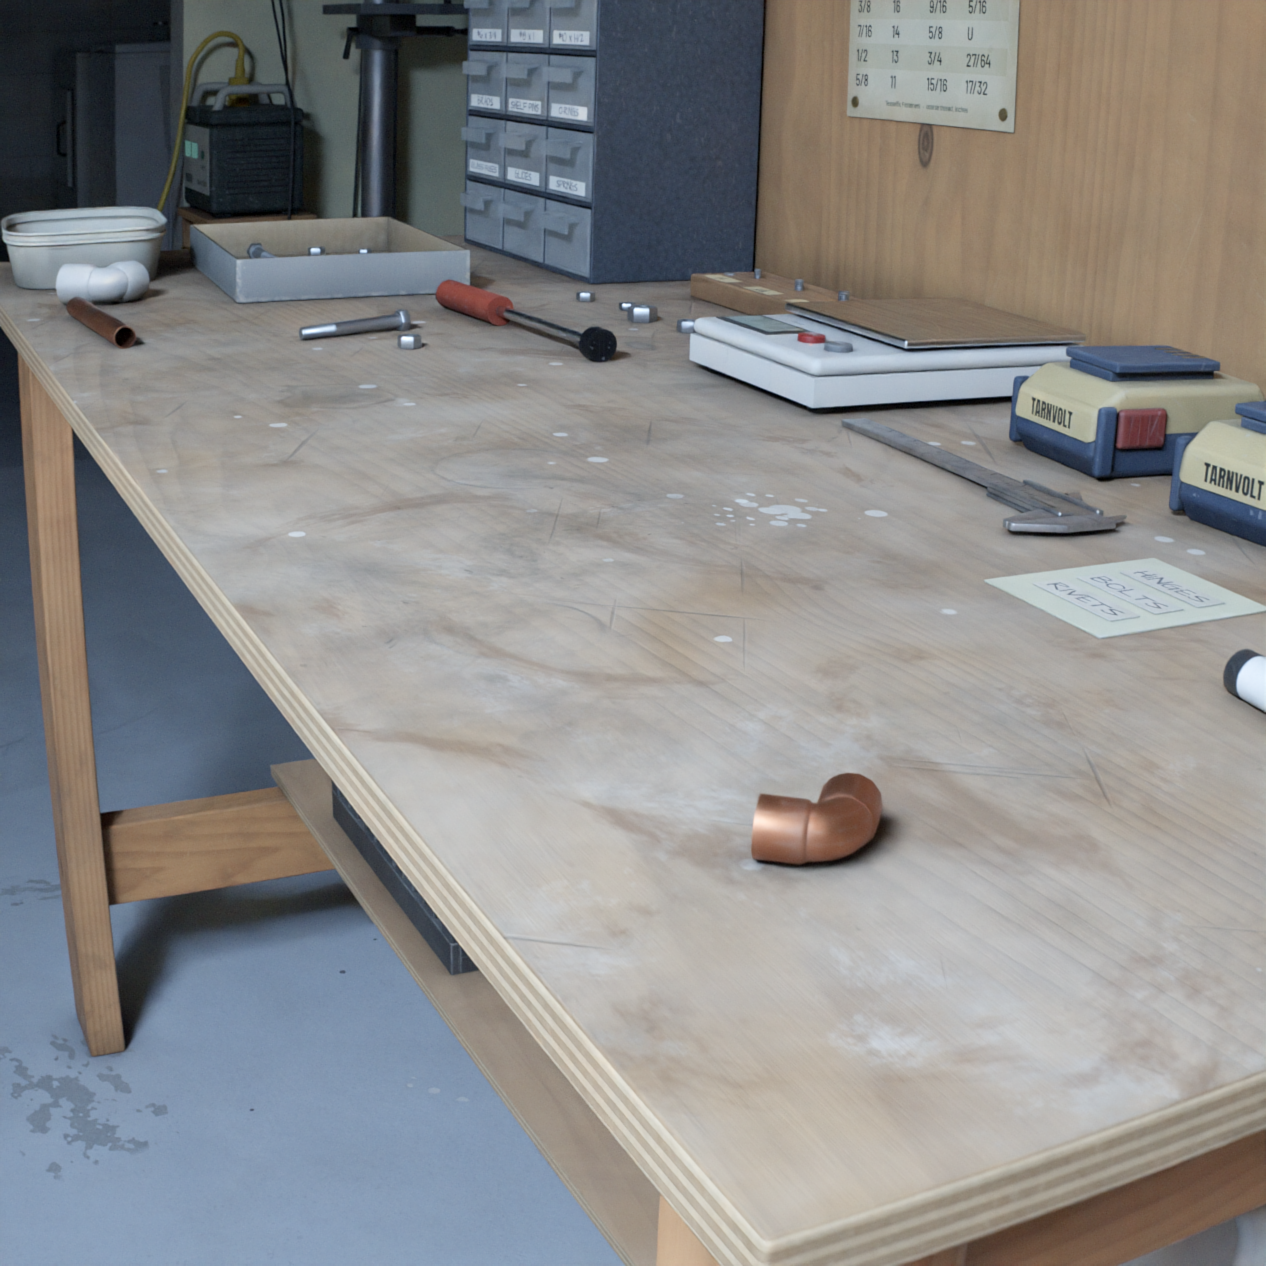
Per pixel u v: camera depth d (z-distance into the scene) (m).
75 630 1.613
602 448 0.920
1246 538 0.799
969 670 0.625
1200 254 1.048
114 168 7.028
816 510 0.819
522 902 0.453
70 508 1.575
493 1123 1.692
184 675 2.799
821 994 0.414
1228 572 0.751
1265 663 0.592
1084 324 1.158
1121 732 0.573
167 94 6.768
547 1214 1.558
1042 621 0.679
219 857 1.779
